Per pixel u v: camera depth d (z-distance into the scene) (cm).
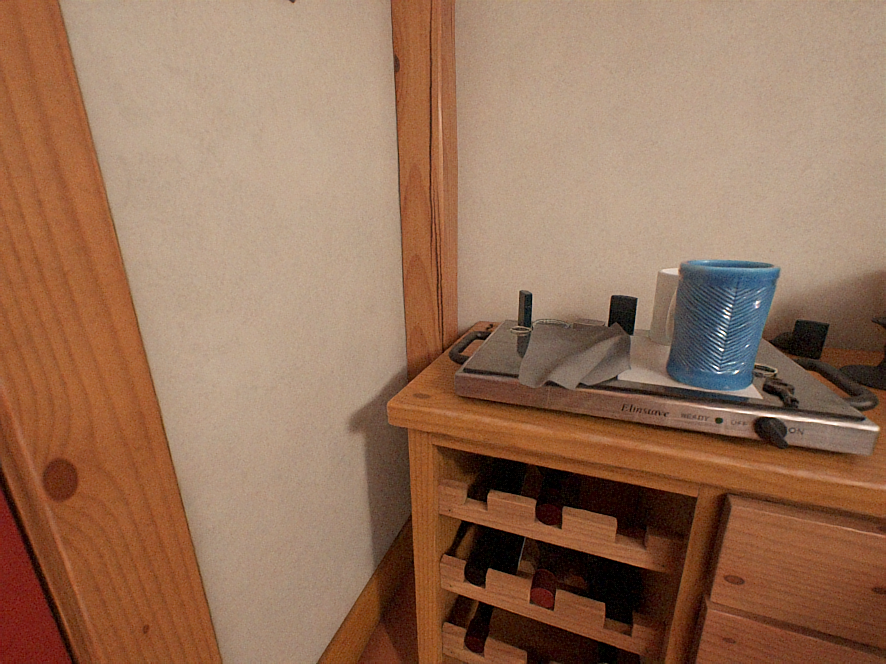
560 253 76.6
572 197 73.1
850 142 57.8
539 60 69.0
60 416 28.1
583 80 67.5
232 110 40.9
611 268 74.0
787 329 66.7
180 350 37.9
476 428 44.1
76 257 28.1
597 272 75.1
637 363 46.9
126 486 32.6
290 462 53.9
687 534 42.6
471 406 46.3
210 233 39.8
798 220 62.3
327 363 59.7
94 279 29.3
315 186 53.7
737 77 60.3
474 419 44.0
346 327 63.5
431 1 64.5
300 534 57.3
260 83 43.8
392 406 47.6
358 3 58.9
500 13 69.2
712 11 59.3
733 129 62.1
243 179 42.8
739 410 36.6
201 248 39.0
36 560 29.5
